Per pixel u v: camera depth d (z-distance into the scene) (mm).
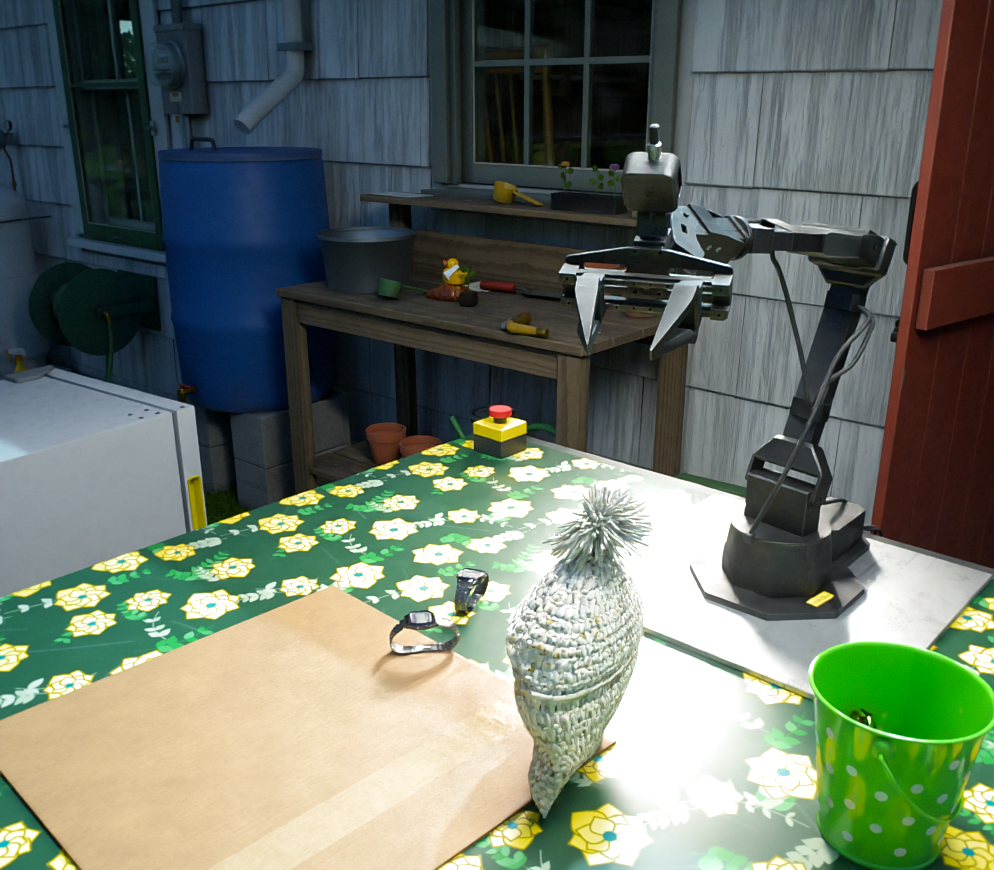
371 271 2885
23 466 1586
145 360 4791
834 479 2589
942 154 1655
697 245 901
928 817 737
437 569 1295
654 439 2794
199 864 786
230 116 3855
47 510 1637
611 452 3048
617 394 2983
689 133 2598
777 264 1097
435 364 3465
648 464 2968
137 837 814
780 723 977
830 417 2557
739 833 828
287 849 803
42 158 4952
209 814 841
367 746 933
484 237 3157
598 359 2987
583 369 2320
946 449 1971
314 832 822
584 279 832
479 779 888
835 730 765
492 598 1220
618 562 831
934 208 1685
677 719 982
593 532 847
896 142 2264
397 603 1207
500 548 1357
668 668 1071
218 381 3321
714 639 1113
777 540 1173
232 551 1343
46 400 1873
